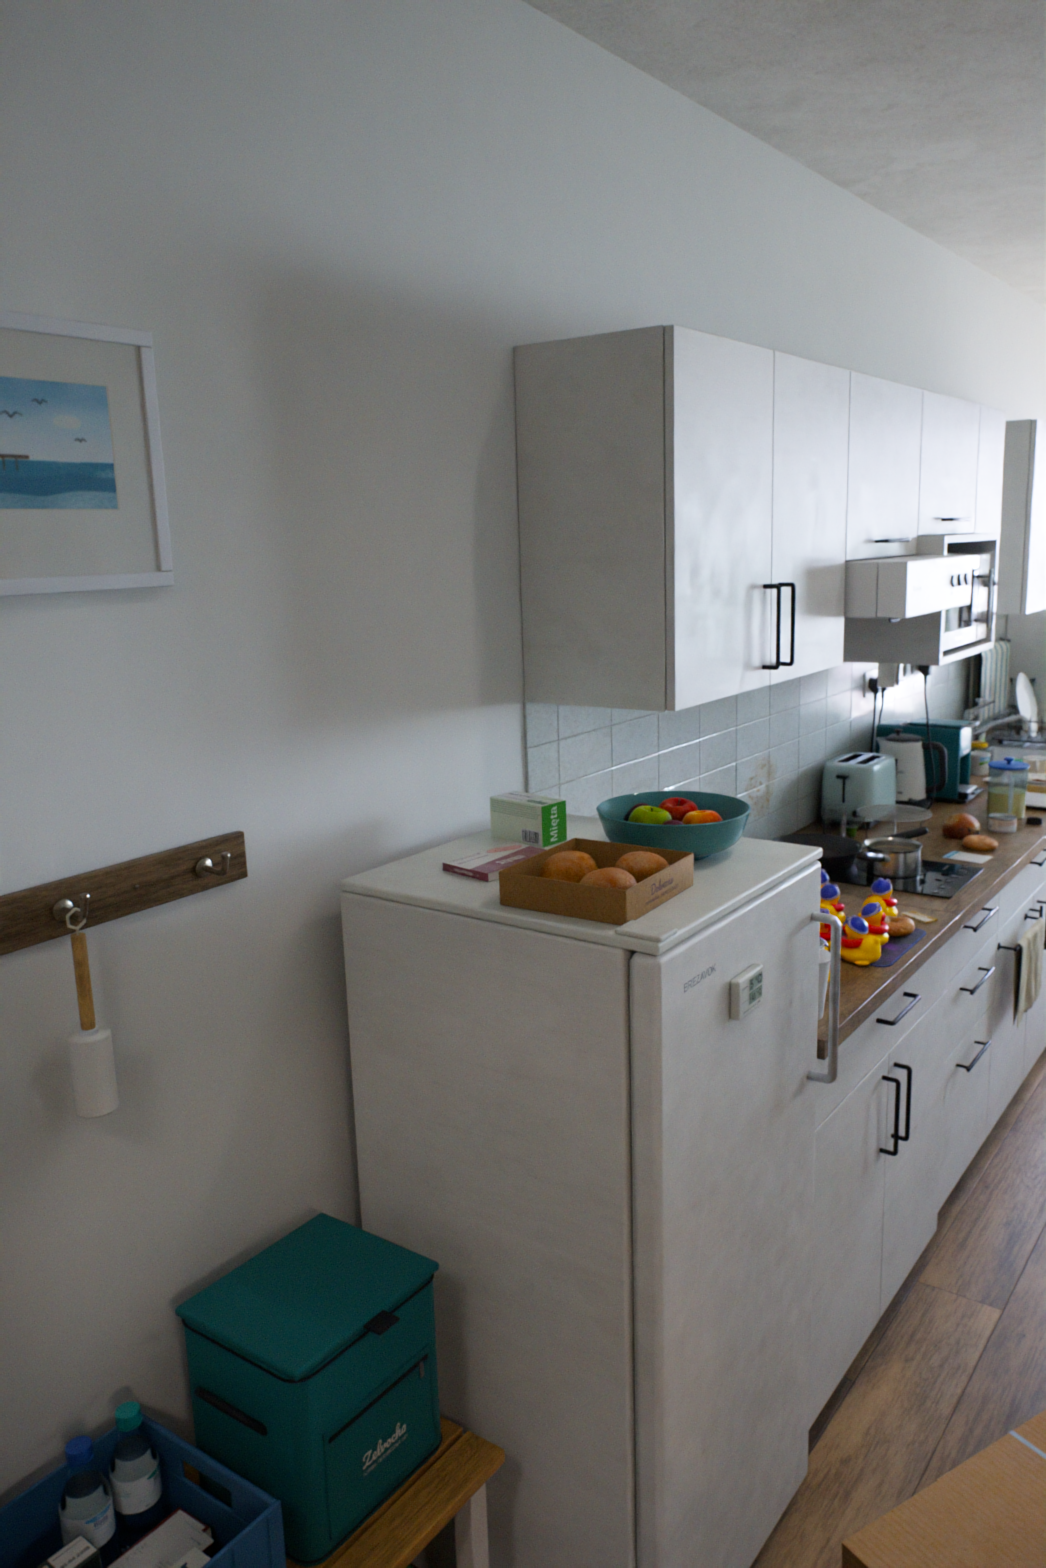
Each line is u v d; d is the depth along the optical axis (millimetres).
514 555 2197
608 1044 1575
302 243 1710
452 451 2025
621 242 2388
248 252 1633
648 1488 1680
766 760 3194
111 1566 1454
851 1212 2291
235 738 1697
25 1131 1483
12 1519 1445
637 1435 1679
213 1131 1735
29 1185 1495
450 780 2107
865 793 3388
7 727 1411
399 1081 1827
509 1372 1804
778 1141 1898
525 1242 1733
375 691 1926
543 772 2331
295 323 1714
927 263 3871
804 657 2522
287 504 1735
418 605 1992
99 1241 1590
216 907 1699
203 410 1597
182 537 1590
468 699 2126
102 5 1421
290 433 1726
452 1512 1634
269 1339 1529
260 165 1635
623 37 2225
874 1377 2489
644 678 2099
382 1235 1919
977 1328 2631
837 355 3339
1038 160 3057
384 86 1812
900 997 2414
